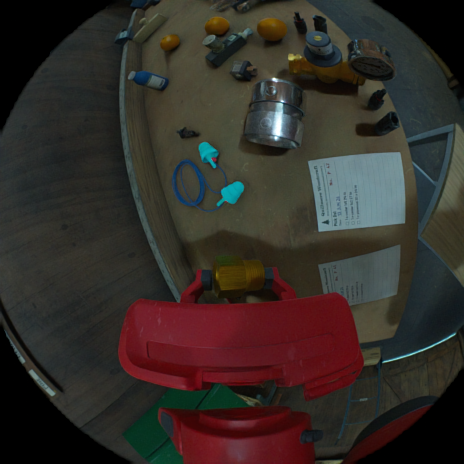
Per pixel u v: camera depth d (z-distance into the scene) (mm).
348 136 169
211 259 344
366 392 755
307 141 197
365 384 870
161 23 164
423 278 721
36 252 115
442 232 198
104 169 271
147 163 311
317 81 155
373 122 143
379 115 134
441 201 185
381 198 173
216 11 126
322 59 95
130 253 317
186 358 85
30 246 103
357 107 146
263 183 246
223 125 240
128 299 284
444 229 192
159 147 314
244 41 154
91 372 128
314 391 67
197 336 99
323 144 189
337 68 101
